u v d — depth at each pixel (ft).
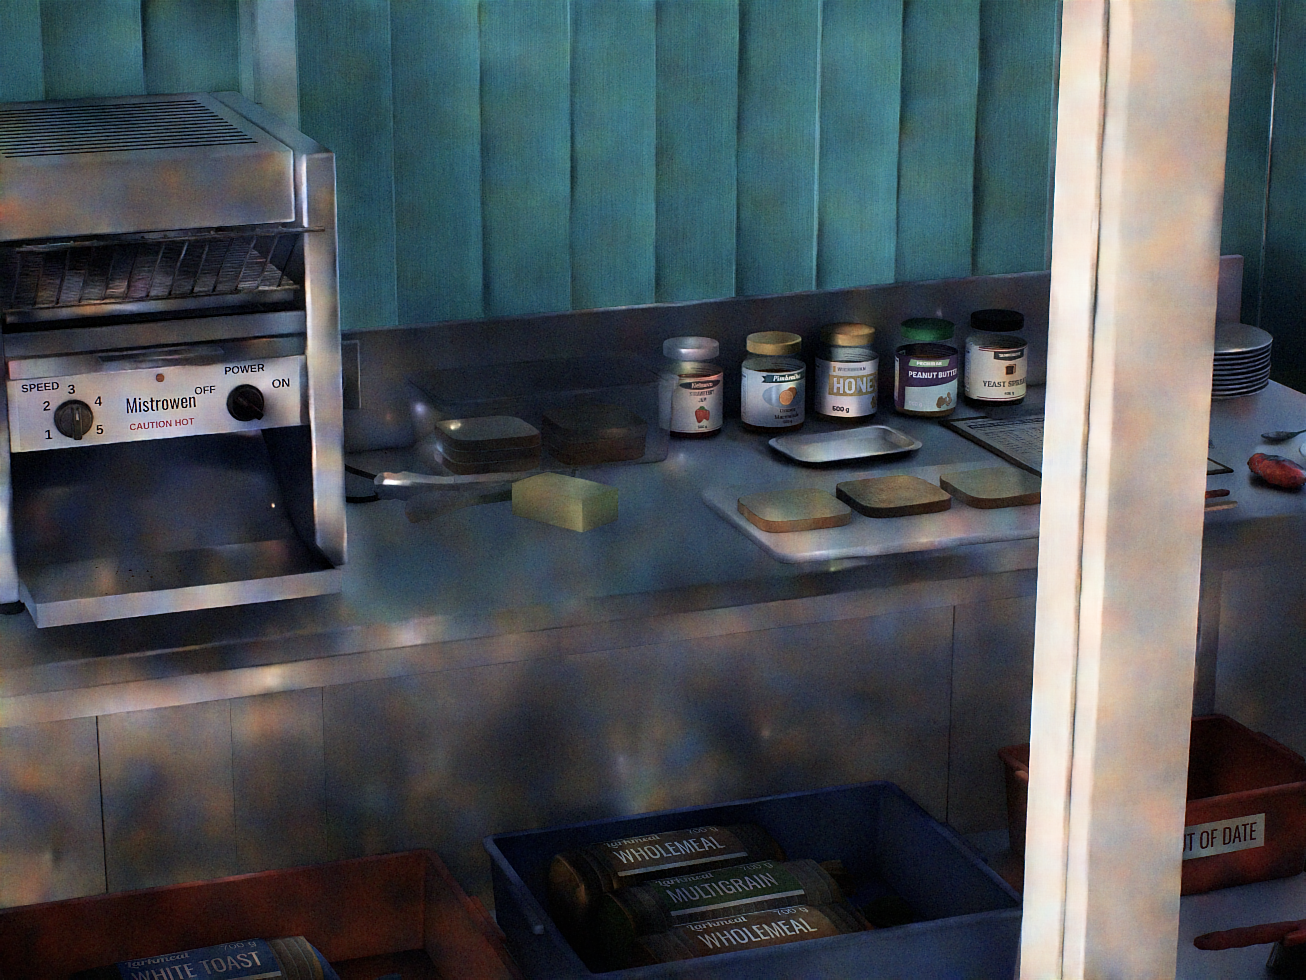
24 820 11.561
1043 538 6.530
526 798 12.372
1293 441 11.246
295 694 11.841
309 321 9.217
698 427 11.210
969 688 13.051
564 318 11.227
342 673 9.277
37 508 9.556
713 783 12.695
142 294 9.112
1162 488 6.287
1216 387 11.668
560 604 9.350
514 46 11.136
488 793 12.298
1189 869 11.869
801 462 10.880
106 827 11.699
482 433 10.772
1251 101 12.451
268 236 9.614
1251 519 10.265
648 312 11.351
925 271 12.071
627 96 11.381
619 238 11.535
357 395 10.968
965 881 11.300
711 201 11.651
